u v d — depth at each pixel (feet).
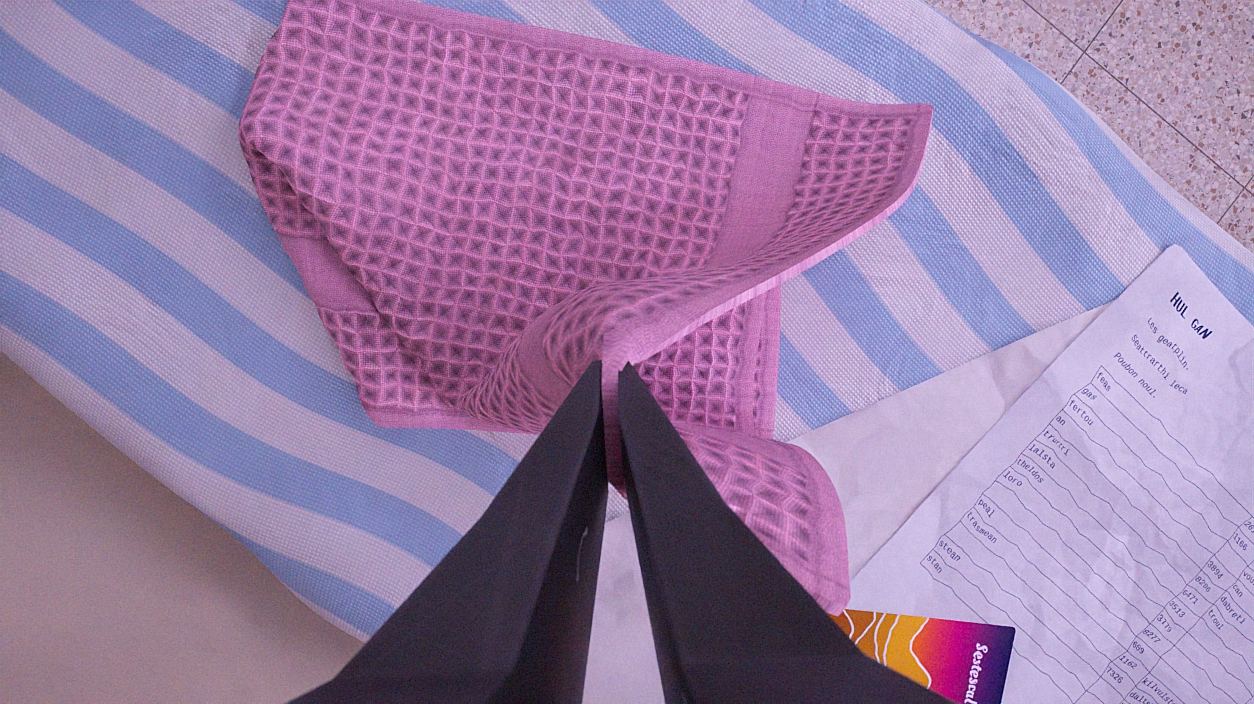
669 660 0.231
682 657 0.194
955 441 0.964
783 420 0.947
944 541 0.976
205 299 0.880
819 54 0.896
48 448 1.123
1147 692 1.023
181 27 0.845
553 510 0.253
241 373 0.892
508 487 0.267
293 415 0.903
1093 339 0.955
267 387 0.897
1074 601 0.999
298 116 0.799
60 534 0.984
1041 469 0.975
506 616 0.211
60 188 0.855
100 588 0.946
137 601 0.966
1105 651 1.011
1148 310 0.952
